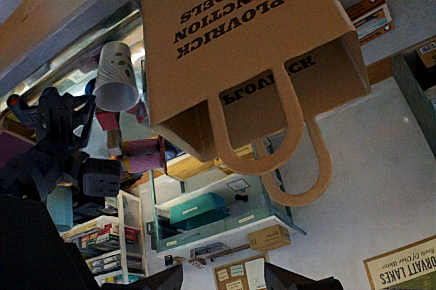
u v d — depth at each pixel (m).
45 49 0.595
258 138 0.513
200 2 0.481
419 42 0.783
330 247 2.271
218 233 2.177
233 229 2.121
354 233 2.227
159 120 0.431
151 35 0.507
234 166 0.355
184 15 0.487
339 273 2.177
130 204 3.287
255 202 2.670
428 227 2.000
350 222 2.267
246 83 0.562
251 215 2.115
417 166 2.170
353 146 2.448
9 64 0.691
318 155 0.458
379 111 2.440
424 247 1.965
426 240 1.966
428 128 1.994
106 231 2.782
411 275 1.944
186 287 2.681
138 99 0.587
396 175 2.222
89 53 0.861
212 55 0.429
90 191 0.437
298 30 0.378
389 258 2.050
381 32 0.680
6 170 0.375
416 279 1.919
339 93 0.475
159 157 0.845
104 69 0.562
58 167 0.423
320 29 0.365
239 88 0.565
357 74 0.473
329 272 2.212
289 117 0.344
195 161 2.660
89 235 2.891
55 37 0.577
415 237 2.020
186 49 0.457
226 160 0.362
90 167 0.418
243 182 2.384
